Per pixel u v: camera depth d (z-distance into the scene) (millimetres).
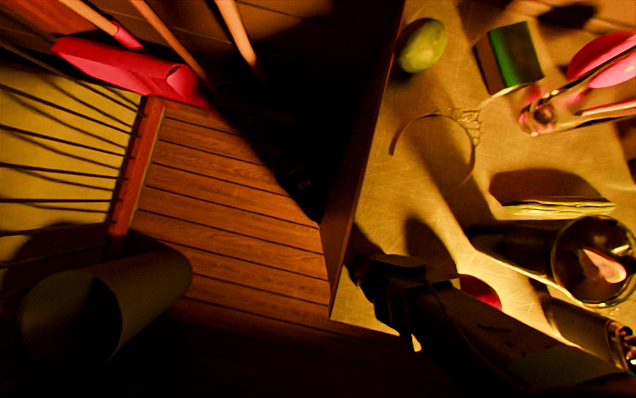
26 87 853
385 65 401
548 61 367
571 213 320
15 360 926
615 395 77
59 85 895
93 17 566
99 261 1042
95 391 856
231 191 1232
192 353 1187
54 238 956
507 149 358
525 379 102
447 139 356
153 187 1233
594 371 97
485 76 357
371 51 543
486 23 367
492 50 334
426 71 360
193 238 1214
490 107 360
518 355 114
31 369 978
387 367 1214
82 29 707
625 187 361
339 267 356
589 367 100
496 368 108
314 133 1262
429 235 348
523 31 334
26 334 735
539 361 106
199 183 1229
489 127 359
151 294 873
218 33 620
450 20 365
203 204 1225
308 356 1204
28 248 893
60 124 908
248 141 1248
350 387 1203
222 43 663
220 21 570
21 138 851
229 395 1182
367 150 368
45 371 718
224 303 1203
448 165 354
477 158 356
